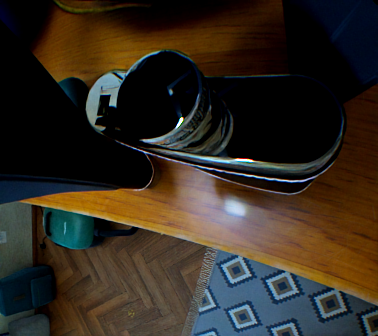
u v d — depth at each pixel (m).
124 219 0.170
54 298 1.790
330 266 0.084
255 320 0.788
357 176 0.065
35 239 1.757
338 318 0.559
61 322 1.826
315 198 0.082
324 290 0.583
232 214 0.115
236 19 0.074
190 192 0.129
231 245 0.120
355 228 0.071
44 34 0.167
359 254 0.072
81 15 0.134
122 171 0.111
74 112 0.055
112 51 0.131
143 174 0.124
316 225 0.085
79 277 1.513
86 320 1.582
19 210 1.586
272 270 0.705
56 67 0.171
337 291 0.552
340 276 0.081
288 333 0.700
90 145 0.058
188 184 0.128
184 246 0.946
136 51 0.119
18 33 0.161
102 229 1.088
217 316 0.905
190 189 0.128
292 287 0.663
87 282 1.469
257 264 0.741
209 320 0.937
